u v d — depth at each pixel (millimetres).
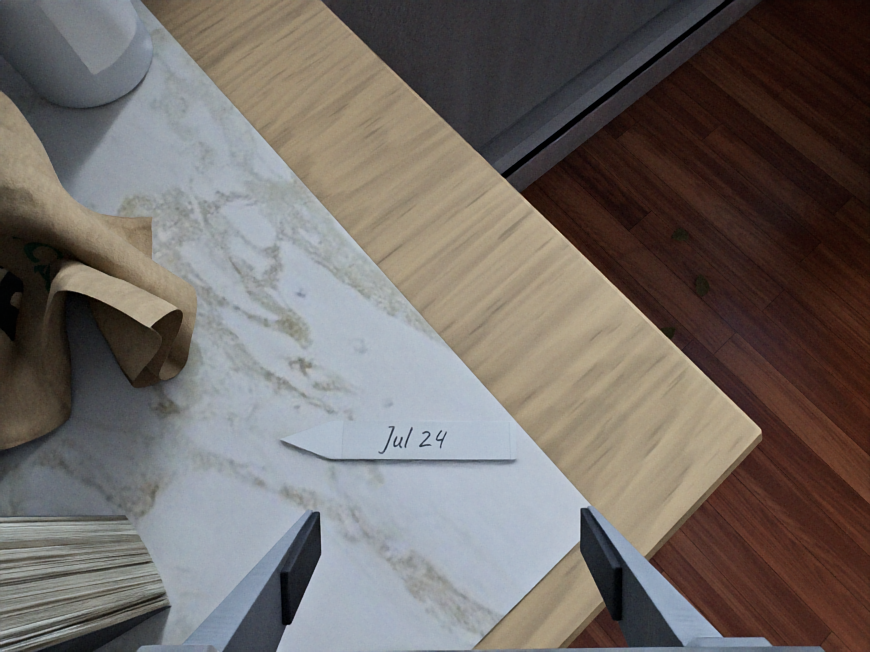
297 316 261
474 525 232
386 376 252
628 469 240
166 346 231
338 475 238
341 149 291
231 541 229
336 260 270
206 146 291
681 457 242
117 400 248
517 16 790
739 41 1340
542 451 242
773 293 1131
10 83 303
